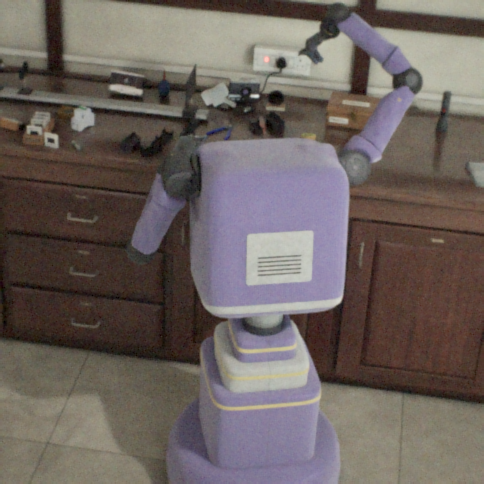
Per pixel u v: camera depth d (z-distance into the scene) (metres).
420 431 3.925
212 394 3.357
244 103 4.168
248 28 4.176
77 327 4.110
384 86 4.209
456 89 4.170
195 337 4.054
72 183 3.811
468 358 3.905
